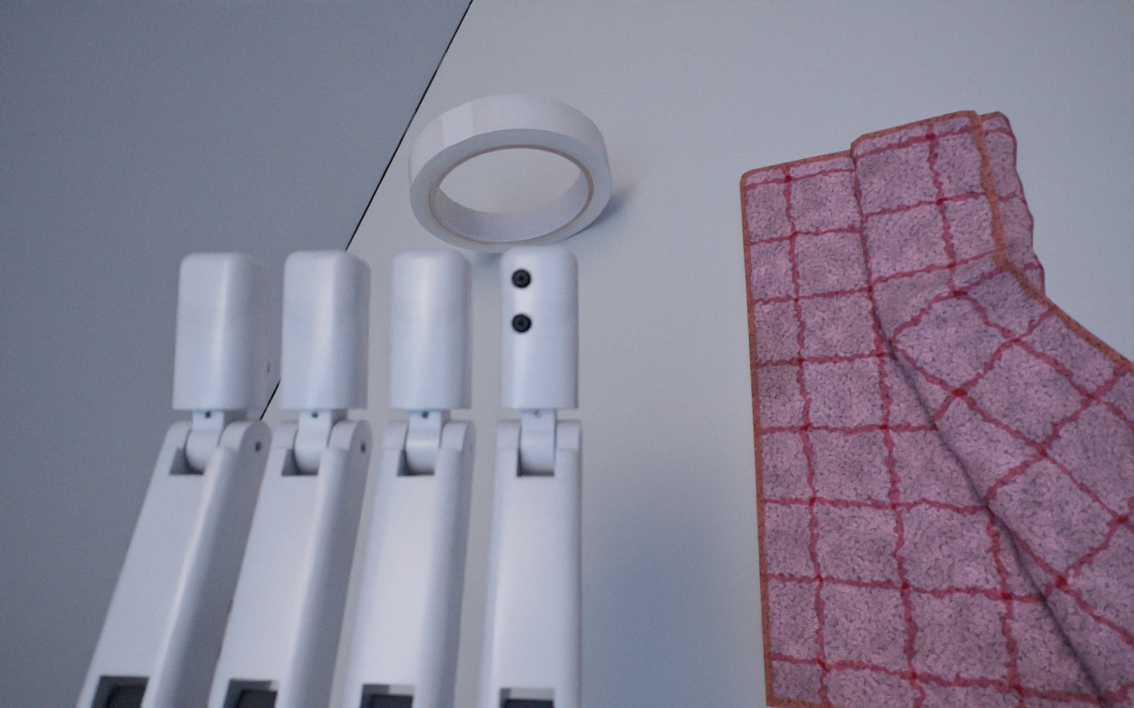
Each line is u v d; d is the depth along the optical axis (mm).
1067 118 238
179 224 325
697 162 309
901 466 230
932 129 248
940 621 212
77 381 314
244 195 347
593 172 280
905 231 243
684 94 323
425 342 101
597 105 348
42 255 283
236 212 347
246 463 104
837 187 268
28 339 290
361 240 412
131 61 283
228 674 85
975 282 211
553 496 94
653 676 255
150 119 297
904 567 221
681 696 248
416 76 411
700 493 265
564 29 376
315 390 102
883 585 223
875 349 244
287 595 90
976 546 213
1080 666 193
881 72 277
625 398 293
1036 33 251
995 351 216
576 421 103
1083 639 185
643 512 275
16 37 249
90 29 267
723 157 302
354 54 369
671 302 295
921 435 229
